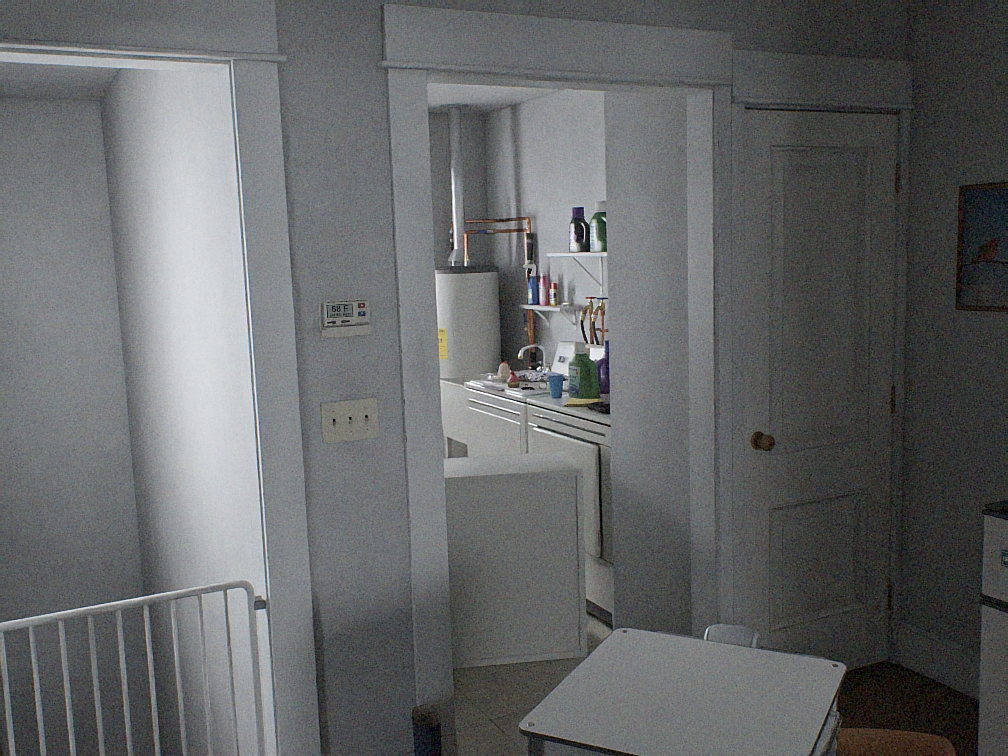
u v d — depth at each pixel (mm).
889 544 3740
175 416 4023
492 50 2766
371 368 2732
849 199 3468
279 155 2536
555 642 3930
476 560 3844
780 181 3326
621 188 3728
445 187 6463
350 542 2758
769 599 3495
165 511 4594
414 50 2663
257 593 2763
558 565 3891
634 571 3892
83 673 5763
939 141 3429
